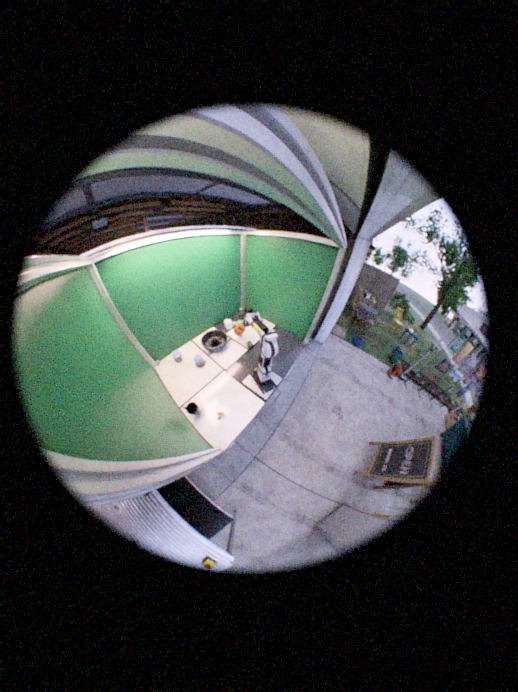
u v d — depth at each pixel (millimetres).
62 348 85
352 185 229
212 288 1127
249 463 1033
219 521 417
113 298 503
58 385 54
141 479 67
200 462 242
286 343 1247
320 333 2332
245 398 836
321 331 2294
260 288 1306
